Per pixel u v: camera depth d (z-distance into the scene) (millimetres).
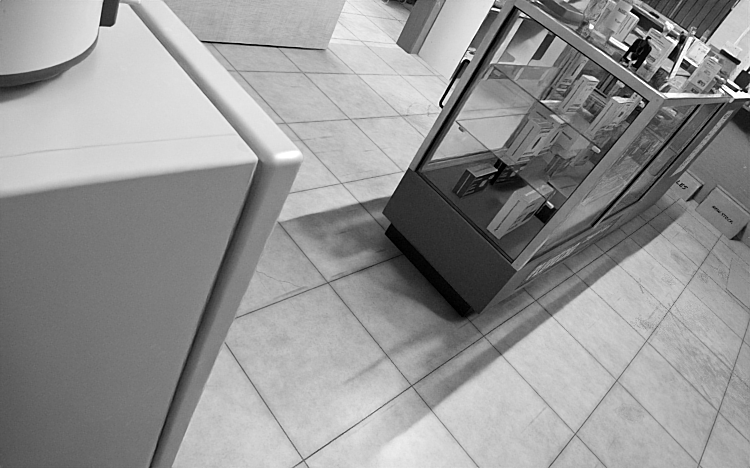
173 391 735
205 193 474
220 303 641
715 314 2631
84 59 486
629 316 2228
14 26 359
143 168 412
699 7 4925
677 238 3190
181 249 511
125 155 413
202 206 484
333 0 2751
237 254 587
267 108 2228
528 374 1679
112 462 771
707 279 2927
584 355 1883
